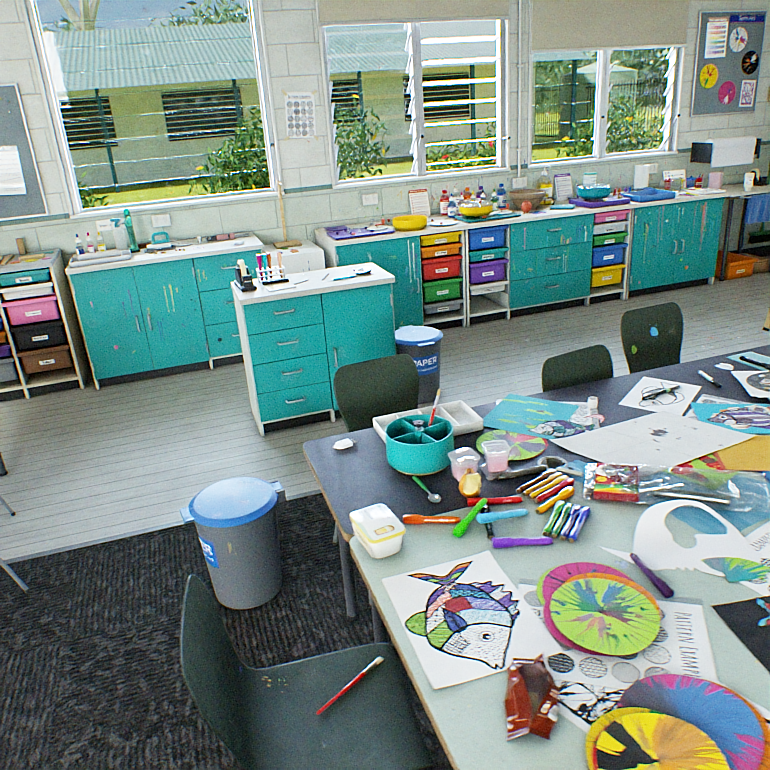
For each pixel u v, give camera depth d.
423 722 1.824
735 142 5.573
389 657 1.553
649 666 1.152
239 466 3.234
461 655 1.207
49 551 2.680
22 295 4.028
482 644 1.228
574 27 4.954
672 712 1.058
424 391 3.723
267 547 2.246
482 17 4.715
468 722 1.077
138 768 1.747
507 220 4.711
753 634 1.199
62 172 4.257
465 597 1.348
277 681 1.500
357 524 1.507
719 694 1.079
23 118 4.077
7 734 1.870
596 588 1.325
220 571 2.232
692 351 4.206
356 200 4.929
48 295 4.440
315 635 2.158
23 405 4.143
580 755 1.007
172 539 2.708
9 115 4.050
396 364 2.470
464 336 4.768
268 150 4.676
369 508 1.563
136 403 4.047
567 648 1.204
